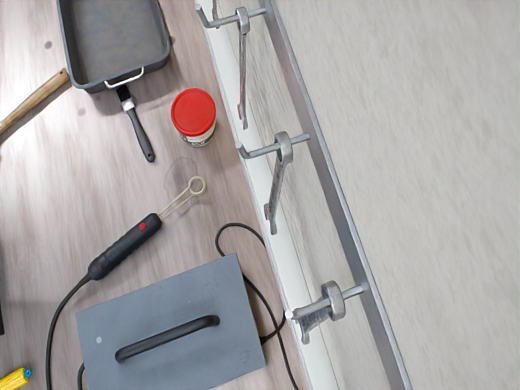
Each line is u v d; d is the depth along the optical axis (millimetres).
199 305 800
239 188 1066
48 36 1195
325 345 627
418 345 261
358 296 371
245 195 1061
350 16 232
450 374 225
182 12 1213
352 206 319
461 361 208
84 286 1000
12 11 1225
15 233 1035
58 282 1002
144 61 1166
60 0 1164
